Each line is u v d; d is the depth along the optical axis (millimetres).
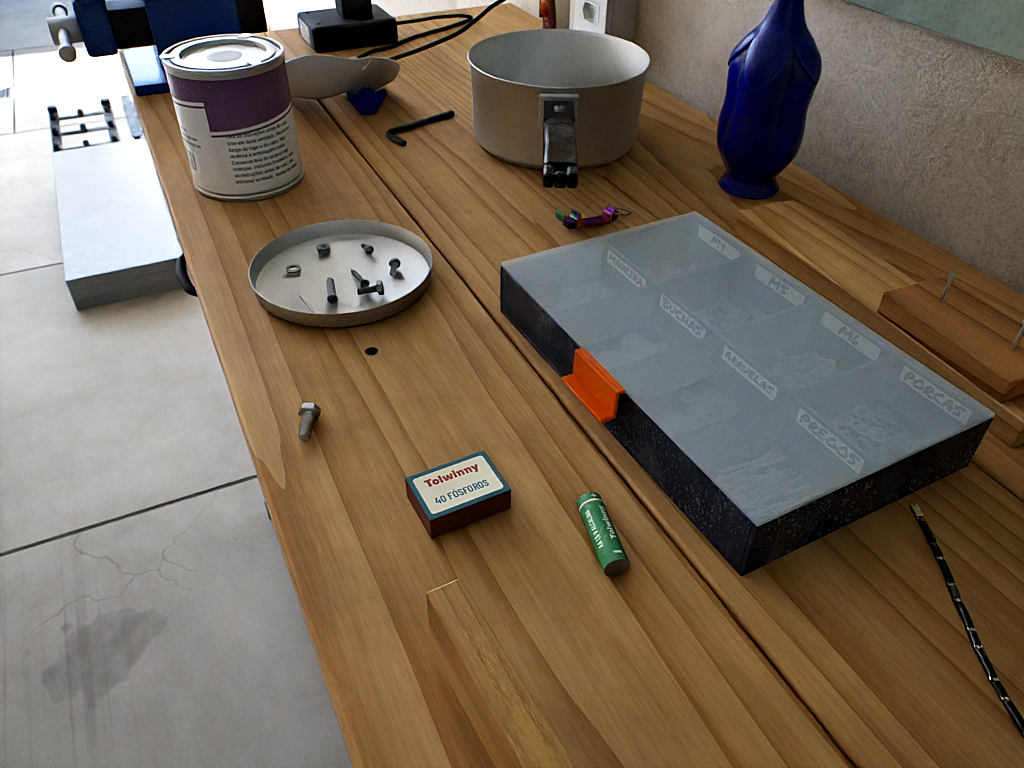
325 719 1292
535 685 374
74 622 1424
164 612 1443
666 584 419
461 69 1038
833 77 769
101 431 1806
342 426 510
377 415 518
